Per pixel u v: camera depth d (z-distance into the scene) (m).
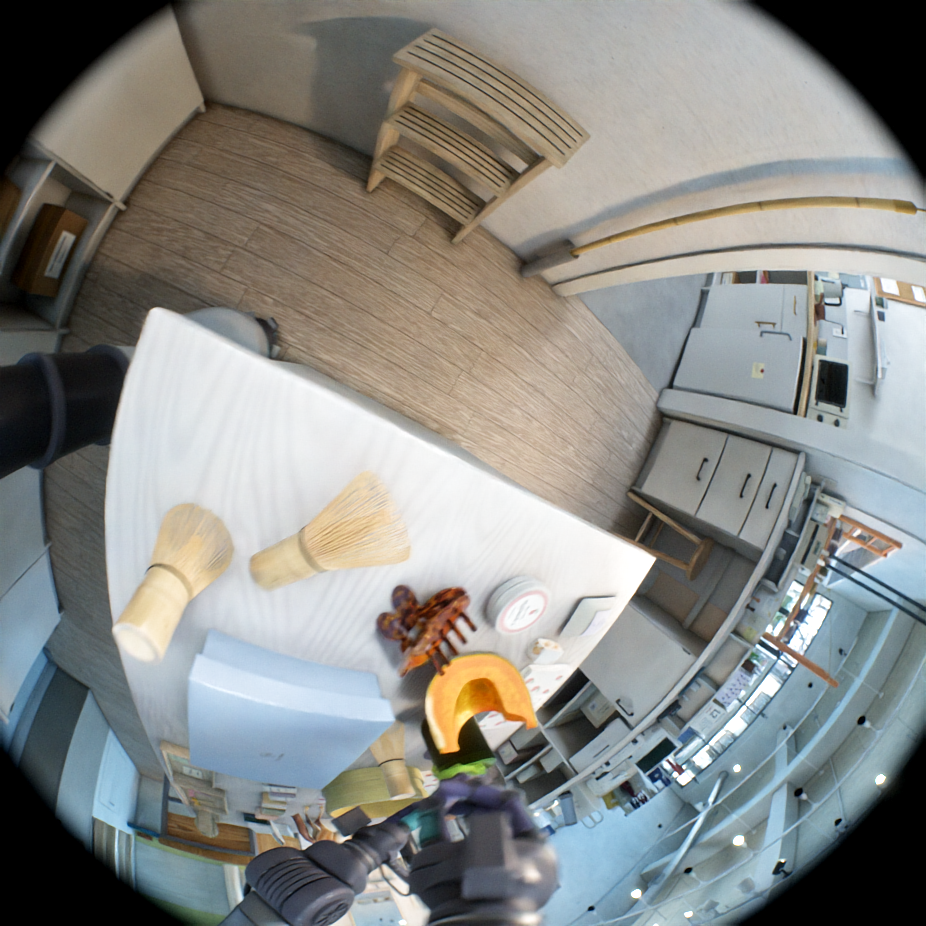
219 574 0.176
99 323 0.473
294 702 0.175
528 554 0.293
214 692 0.138
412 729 0.330
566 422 1.309
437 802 0.085
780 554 0.950
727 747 3.084
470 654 0.262
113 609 0.137
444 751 0.205
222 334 0.536
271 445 0.178
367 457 0.206
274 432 0.177
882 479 0.374
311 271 0.774
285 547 0.173
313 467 0.193
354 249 0.801
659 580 1.678
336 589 0.225
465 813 0.086
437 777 0.236
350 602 0.233
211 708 0.139
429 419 1.069
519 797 0.083
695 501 1.243
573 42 0.149
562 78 0.246
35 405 0.085
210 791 0.216
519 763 1.410
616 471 1.546
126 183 0.278
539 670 0.365
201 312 0.498
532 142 0.349
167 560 0.124
